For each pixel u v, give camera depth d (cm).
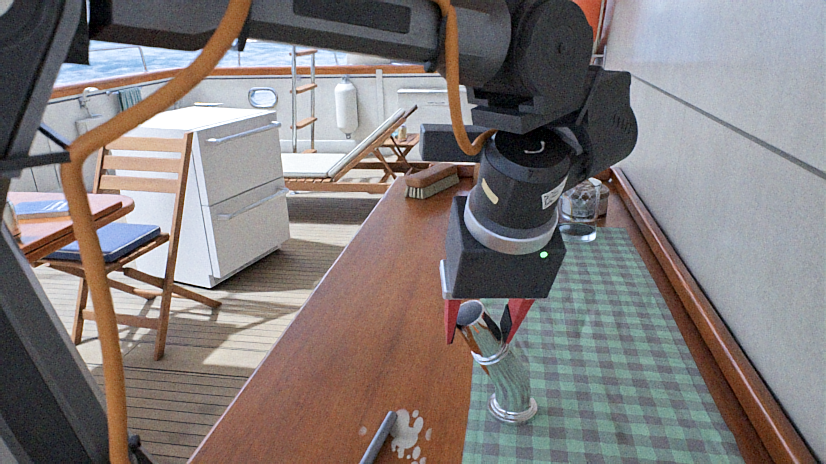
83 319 246.2
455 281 43.1
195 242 281.9
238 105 575.8
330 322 78.0
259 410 60.8
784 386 54.2
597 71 37.1
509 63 32.4
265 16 23.4
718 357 65.3
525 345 71.2
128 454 25.2
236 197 286.5
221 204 277.3
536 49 31.5
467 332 51.8
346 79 536.4
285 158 406.7
